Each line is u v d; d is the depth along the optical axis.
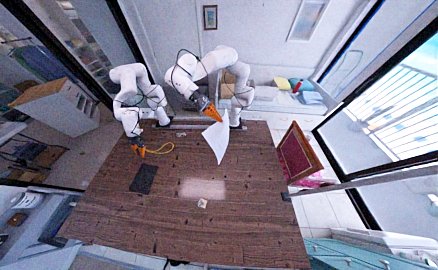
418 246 0.601
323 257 0.558
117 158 0.921
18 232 0.574
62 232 0.590
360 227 1.026
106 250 1.007
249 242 0.558
